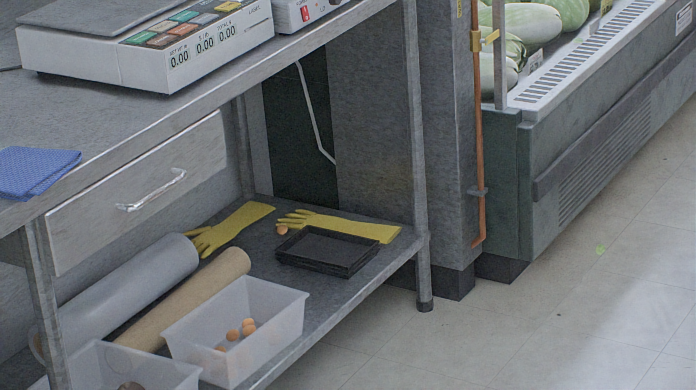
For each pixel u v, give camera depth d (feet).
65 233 7.114
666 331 10.691
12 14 9.167
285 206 11.583
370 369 10.525
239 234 11.177
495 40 10.509
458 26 10.279
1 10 9.076
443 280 11.325
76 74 8.216
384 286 11.669
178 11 8.391
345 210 11.540
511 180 10.944
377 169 11.164
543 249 11.319
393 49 10.575
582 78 11.387
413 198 10.788
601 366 10.320
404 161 10.978
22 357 9.702
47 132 7.596
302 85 11.702
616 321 10.879
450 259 11.147
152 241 11.056
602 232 12.247
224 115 11.596
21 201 6.807
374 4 9.416
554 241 12.163
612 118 12.036
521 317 11.044
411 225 11.219
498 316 11.085
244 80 8.255
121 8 8.348
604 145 12.125
